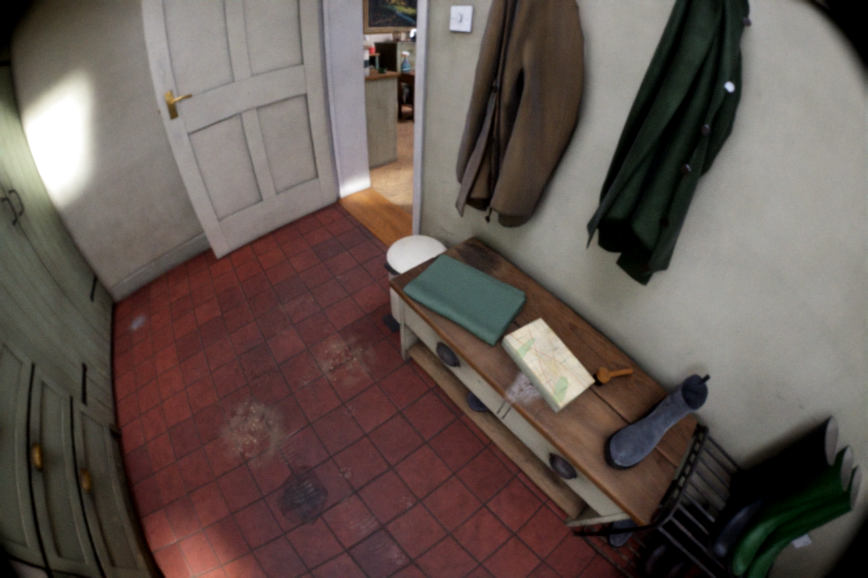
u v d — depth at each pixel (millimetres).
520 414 693
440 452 1033
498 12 439
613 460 554
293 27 1117
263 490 876
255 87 1216
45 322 585
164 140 1156
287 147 1593
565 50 465
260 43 1071
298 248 1753
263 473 920
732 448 533
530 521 849
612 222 561
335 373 1233
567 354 742
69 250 908
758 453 446
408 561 759
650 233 457
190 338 1283
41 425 368
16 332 377
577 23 400
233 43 969
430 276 928
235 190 1522
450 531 836
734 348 492
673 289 603
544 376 700
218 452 942
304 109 1507
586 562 714
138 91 868
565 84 522
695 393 554
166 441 919
